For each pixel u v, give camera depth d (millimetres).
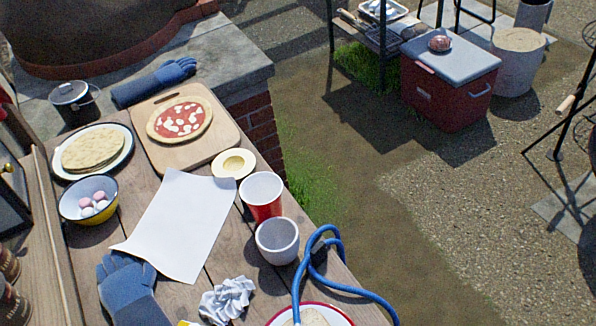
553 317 1704
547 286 1790
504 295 1786
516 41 2439
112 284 951
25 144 1269
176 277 983
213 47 1796
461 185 2187
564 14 3105
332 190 2265
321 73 2967
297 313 820
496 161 2268
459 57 2307
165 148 1261
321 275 948
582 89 1940
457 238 1989
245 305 903
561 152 2257
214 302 916
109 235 1092
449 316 1754
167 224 1092
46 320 476
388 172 2303
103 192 1152
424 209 2117
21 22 1643
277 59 3145
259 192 1044
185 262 1010
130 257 994
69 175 1237
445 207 2111
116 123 1364
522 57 2388
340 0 3627
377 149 2425
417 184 2226
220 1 3871
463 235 1996
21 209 550
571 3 3190
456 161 2299
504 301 1769
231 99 1701
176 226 1084
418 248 1978
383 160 2364
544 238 1938
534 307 1739
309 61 3080
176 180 1188
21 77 1813
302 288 933
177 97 1422
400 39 2697
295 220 1056
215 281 969
